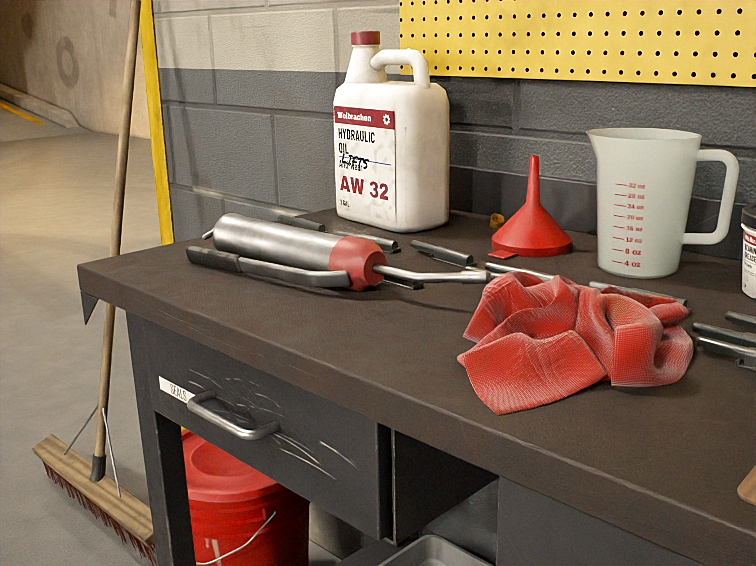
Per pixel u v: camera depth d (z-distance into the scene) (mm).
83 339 3249
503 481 650
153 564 1839
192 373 974
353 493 798
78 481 2009
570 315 729
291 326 827
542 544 635
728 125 1012
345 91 1224
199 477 1528
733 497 509
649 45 1039
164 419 1112
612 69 1083
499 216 1234
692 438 585
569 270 1000
